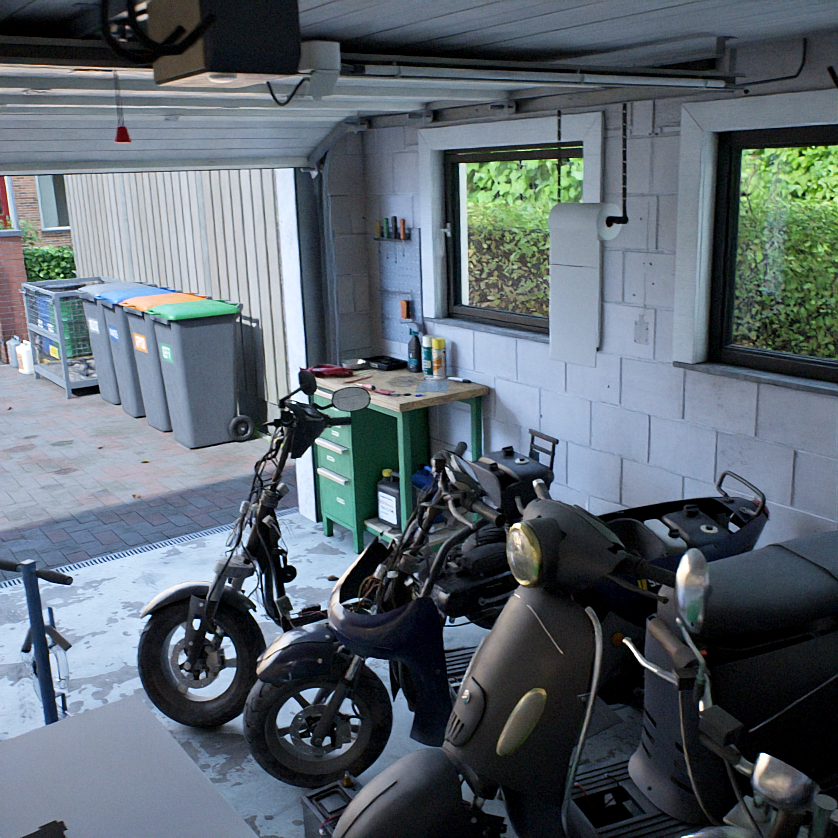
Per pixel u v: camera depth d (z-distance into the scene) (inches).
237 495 227.45
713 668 88.80
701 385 135.20
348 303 202.00
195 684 129.55
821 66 112.24
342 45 106.19
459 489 106.62
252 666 127.64
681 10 89.75
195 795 60.32
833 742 91.40
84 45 66.14
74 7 78.01
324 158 187.68
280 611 128.75
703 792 92.32
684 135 129.11
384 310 199.21
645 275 140.08
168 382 269.38
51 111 138.42
